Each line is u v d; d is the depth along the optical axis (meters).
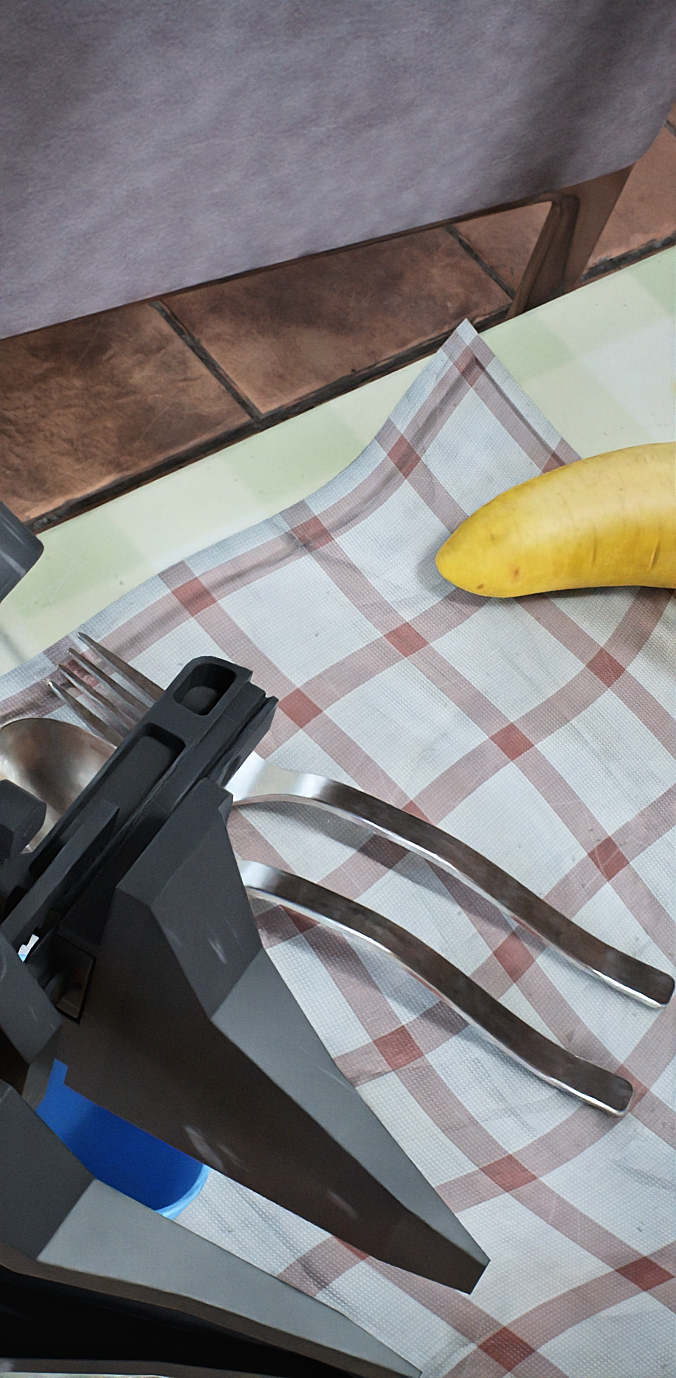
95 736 0.767
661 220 2.150
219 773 0.469
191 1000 0.427
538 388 0.912
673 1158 0.755
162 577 0.825
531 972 0.778
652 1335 0.721
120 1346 0.423
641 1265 0.733
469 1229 0.726
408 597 0.845
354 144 1.520
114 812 0.446
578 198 1.732
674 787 0.830
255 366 1.947
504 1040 0.752
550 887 0.797
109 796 0.466
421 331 2.010
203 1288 0.403
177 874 0.424
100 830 0.443
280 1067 0.427
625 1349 0.717
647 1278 0.731
